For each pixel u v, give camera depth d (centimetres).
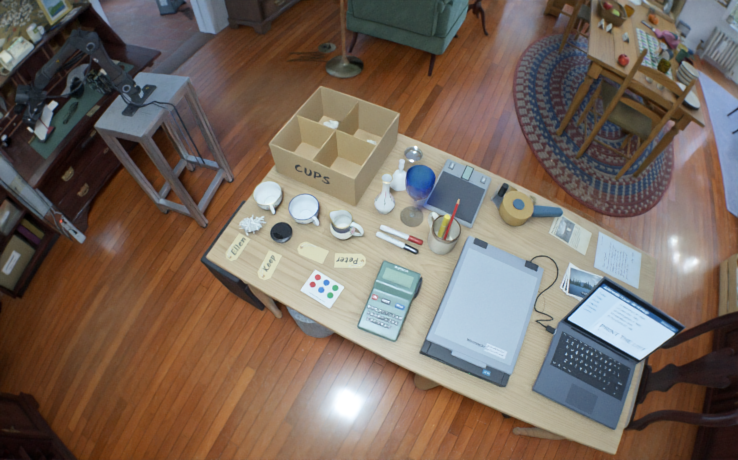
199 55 269.3
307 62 259.4
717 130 253.3
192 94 147.6
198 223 192.2
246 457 145.1
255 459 145.0
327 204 116.5
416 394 160.1
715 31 278.7
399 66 257.6
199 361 164.2
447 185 117.3
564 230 113.5
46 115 117.7
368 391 160.7
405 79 250.7
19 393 145.2
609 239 112.3
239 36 279.6
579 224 114.7
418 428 153.1
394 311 98.5
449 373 94.1
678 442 139.4
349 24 242.1
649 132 177.9
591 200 207.5
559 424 86.7
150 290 179.4
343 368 165.2
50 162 125.4
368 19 228.7
